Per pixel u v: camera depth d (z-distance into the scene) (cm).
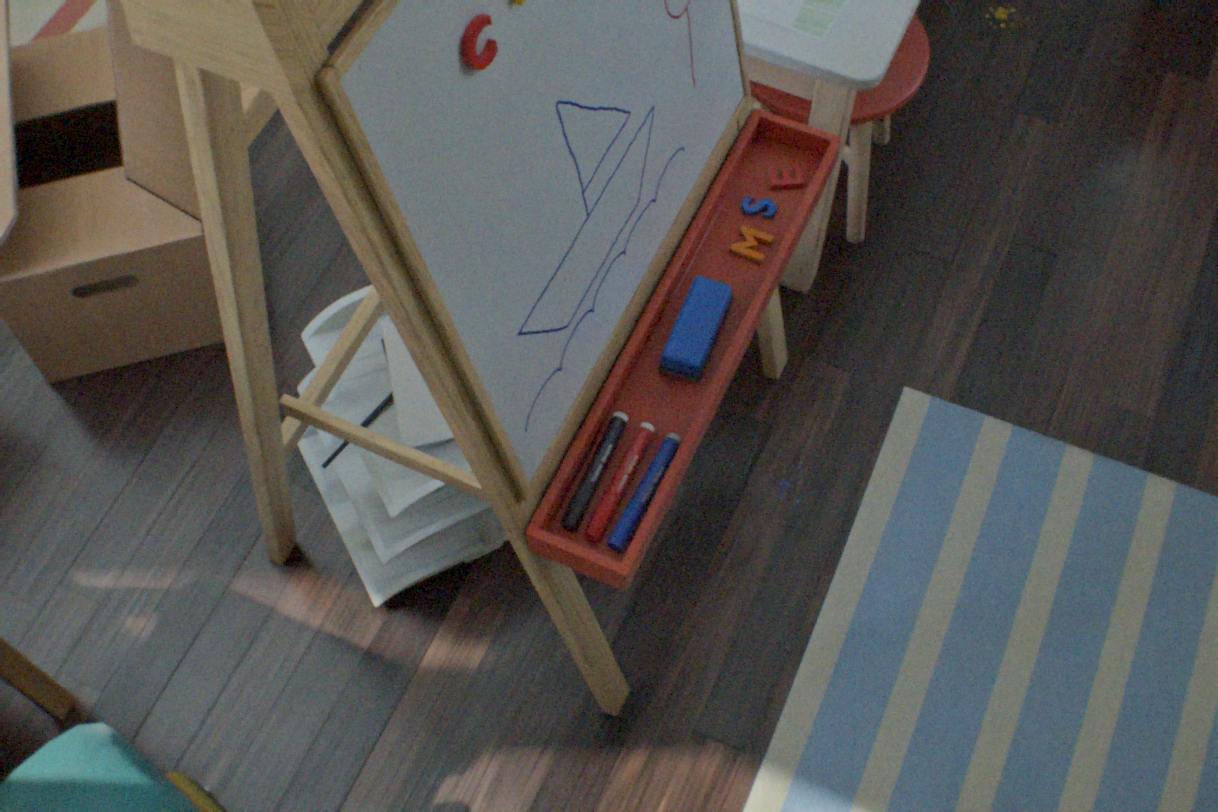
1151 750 168.9
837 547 183.2
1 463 189.7
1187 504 185.6
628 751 169.9
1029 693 172.8
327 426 140.9
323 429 142.2
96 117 210.4
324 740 170.6
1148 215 210.0
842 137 172.4
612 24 115.8
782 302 202.2
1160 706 171.7
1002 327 200.0
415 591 180.4
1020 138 217.4
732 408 193.6
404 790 167.6
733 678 174.5
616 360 139.4
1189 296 202.6
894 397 194.4
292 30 79.6
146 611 179.0
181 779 149.4
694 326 140.6
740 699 173.1
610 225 126.9
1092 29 229.3
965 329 199.9
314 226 209.4
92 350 192.0
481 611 179.1
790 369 196.7
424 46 91.4
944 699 172.6
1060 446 190.1
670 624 178.1
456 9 93.6
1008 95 221.9
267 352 127.8
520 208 110.1
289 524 173.8
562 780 168.2
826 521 185.1
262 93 95.9
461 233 102.8
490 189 104.9
